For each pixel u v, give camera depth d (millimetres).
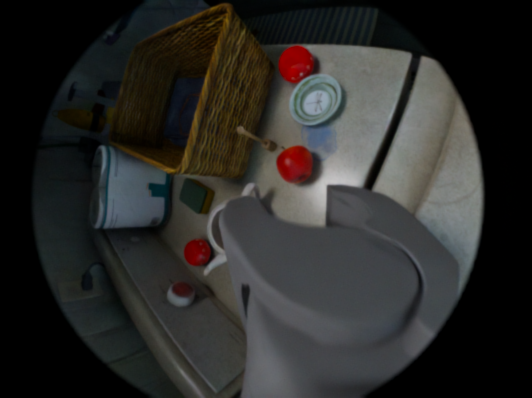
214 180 500
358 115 314
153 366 357
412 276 50
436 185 232
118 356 340
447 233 221
